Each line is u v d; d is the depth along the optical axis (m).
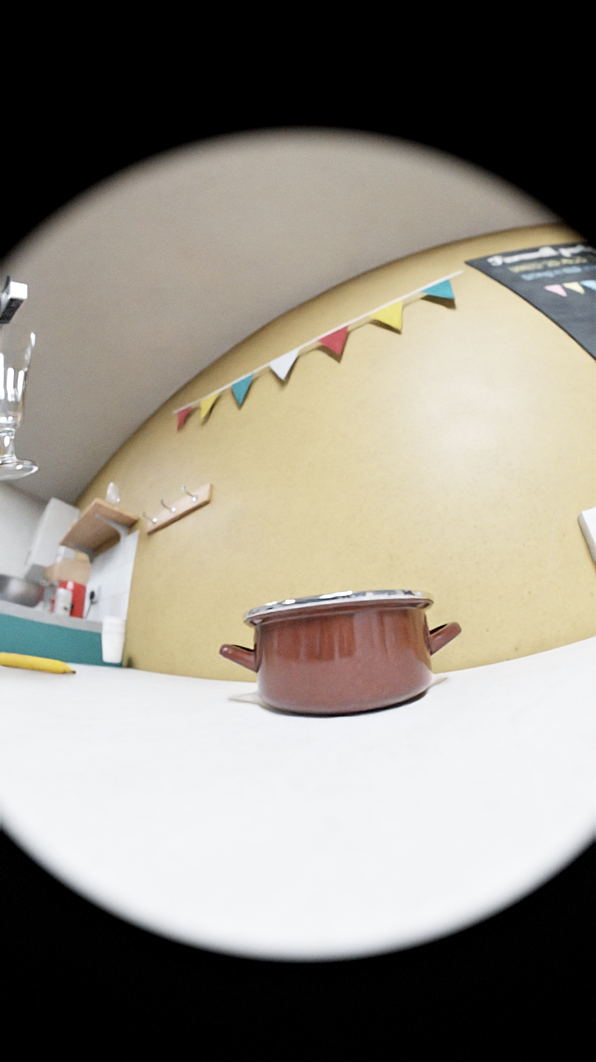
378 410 0.642
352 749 0.125
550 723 0.086
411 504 0.522
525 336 0.468
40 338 0.940
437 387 0.570
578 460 0.354
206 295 1.048
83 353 1.153
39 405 1.366
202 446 1.060
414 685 0.209
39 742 0.082
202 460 1.015
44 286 0.683
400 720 0.168
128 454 1.710
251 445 0.869
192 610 0.760
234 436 0.948
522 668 0.242
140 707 0.224
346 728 0.168
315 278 1.024
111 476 1.798
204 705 0.270
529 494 0.399
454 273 0.672
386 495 0.558
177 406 1.457
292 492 0.699
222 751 0.127
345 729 0.166
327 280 1.035
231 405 1.058
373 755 0.112
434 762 0.090
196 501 0.899
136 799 0.062
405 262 0.852
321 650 0.214
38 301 0.739
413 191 0.558
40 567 1.807
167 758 0.107
